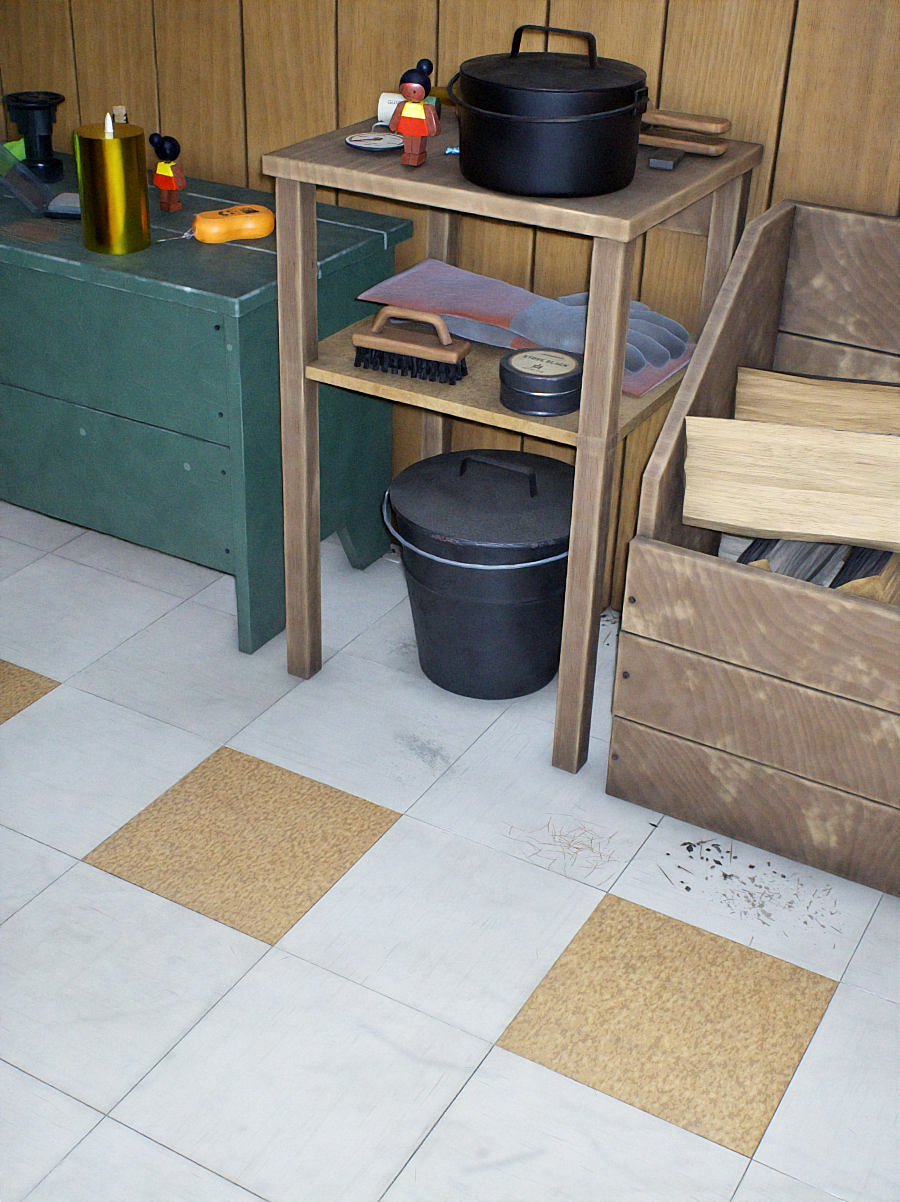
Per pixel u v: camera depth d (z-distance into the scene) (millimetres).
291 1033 1303
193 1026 1307
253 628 1811
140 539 1839
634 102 1357
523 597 1665
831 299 1598
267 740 1673
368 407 1906
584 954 1396
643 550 1453
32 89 2057
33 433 1855
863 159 1547
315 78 1828
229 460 1711
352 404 1870
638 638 1499
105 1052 1278
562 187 1367
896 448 1361
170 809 1564
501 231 1789
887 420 1481
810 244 1585
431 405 1530
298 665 1775
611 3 1610
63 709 1714
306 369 1591
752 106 1580
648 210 1356
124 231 1676
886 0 1473
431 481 1719
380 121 1588
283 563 1830
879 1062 1293
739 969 1385
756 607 1417
